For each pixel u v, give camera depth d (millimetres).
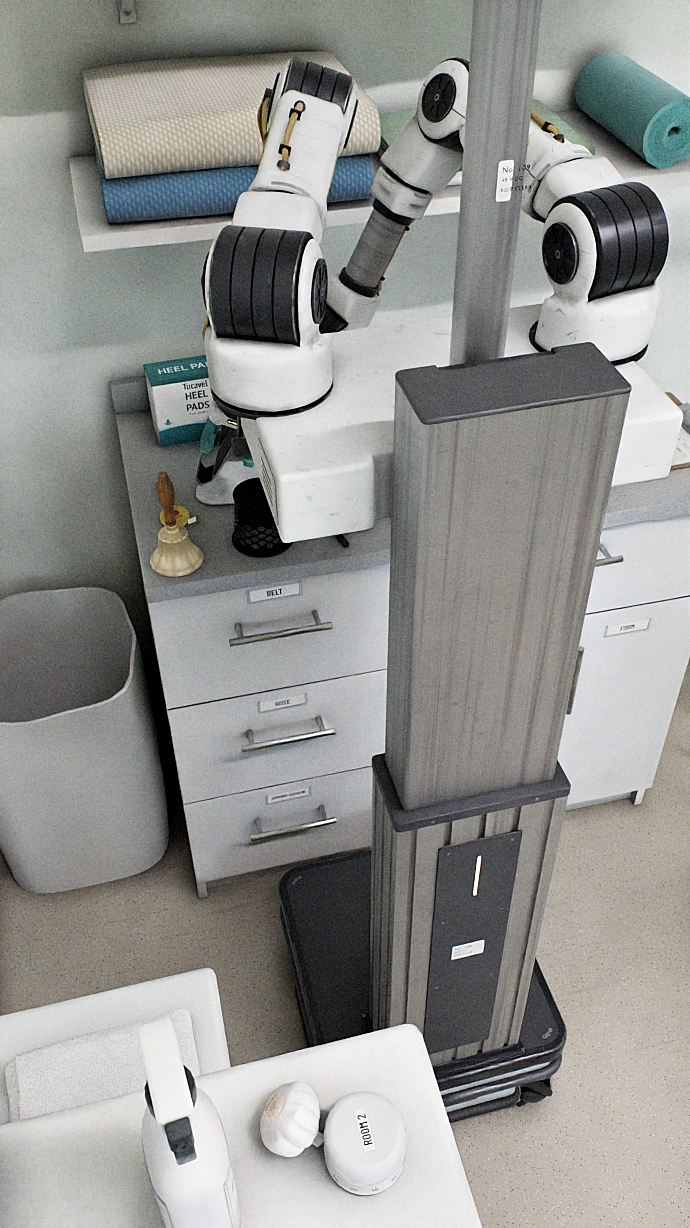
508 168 865
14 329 1823
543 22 1706
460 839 1278
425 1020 1558
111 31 1566
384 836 1315
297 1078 947
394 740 1219
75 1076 1437
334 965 1816
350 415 1057
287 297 980
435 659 1078
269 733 1888
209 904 2189
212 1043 1489
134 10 1552
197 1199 764
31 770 1950
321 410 1065
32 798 2001
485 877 1345
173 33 1588
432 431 889
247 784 1966
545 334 1126
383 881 1379
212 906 2186
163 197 1438
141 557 1633
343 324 1375
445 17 1666
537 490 963
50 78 1587
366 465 996
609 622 1914
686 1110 1881
